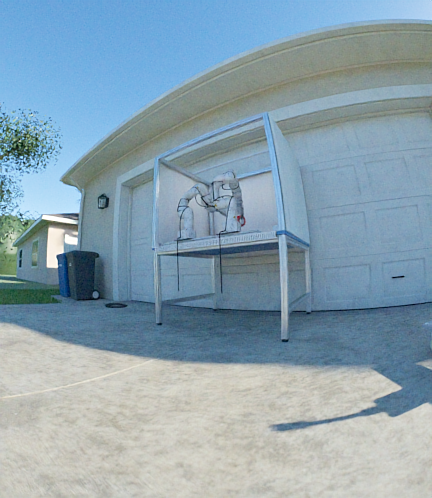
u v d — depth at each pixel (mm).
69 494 164
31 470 183
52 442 310
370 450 253
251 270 2507
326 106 1855
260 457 342
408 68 1216
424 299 1387
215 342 1354
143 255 3594
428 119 1322
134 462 320
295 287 2202
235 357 1067
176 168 2290
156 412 561
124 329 1665
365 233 1831
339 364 787
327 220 2066
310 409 512
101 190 4288
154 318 2176
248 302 2494
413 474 112
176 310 2699
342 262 1942
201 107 2779
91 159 3919
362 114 1782
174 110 2812
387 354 734
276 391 669
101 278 3951
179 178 2389
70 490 177
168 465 324
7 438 243
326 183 2087
